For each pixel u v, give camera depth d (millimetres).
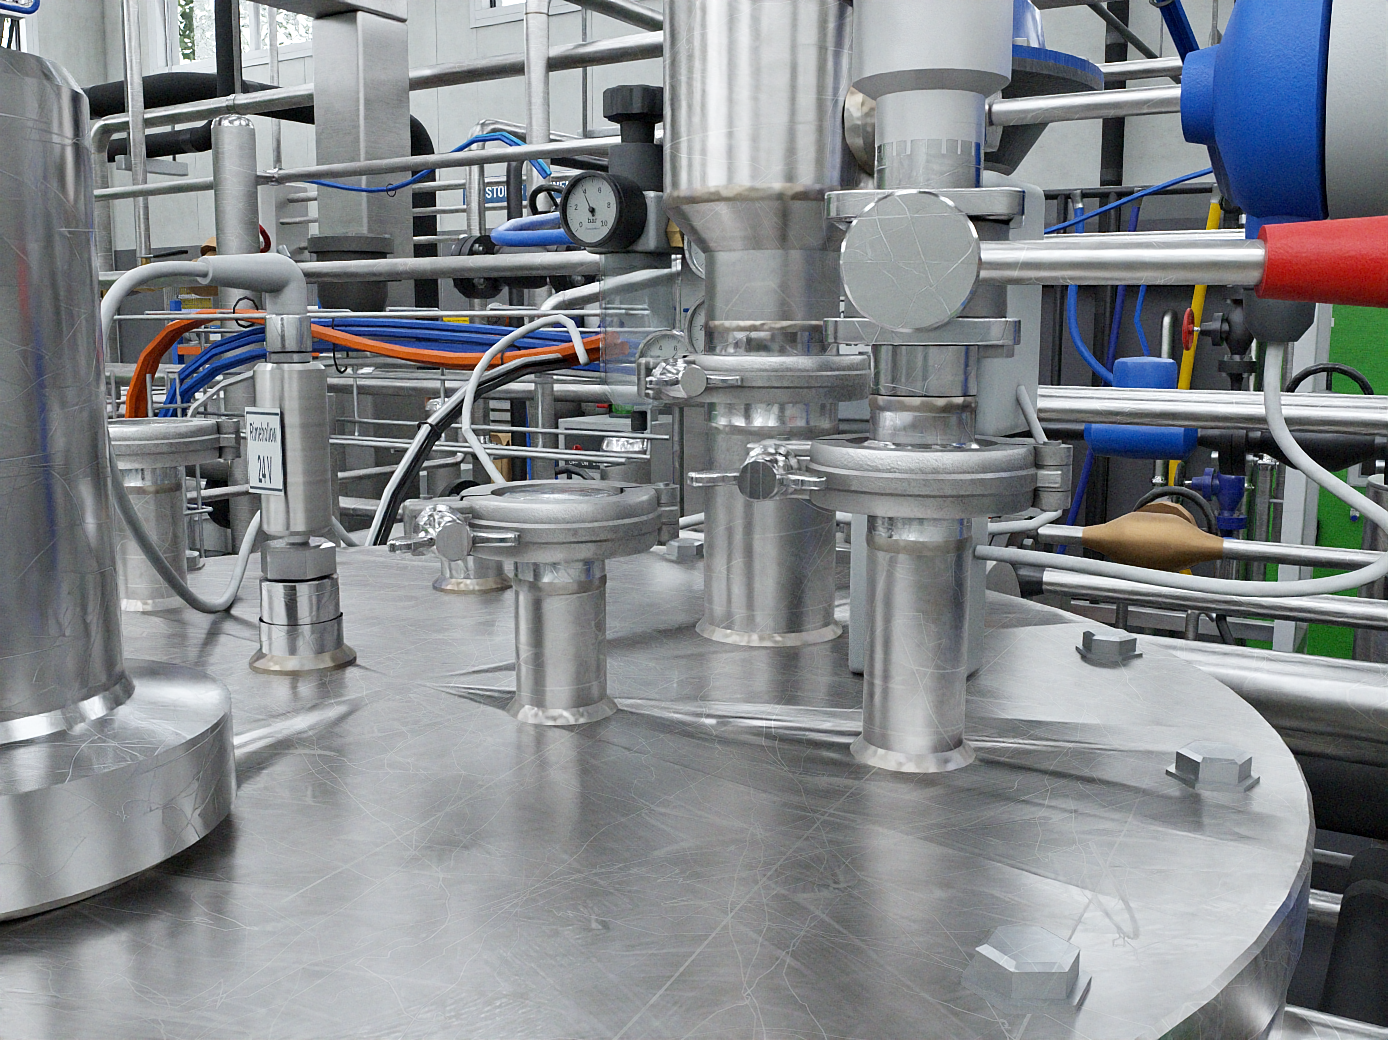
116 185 8827
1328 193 364
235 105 2551
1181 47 659
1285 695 637
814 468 338
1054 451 333
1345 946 1107
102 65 8700
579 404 6774
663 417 6452
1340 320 4416
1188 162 5145
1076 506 3734
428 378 1010
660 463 6137
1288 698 636
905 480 318
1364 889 1210
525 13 2065
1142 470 5402
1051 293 5508
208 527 5102
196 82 3504
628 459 890
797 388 456
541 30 2065
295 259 4315
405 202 2200
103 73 8712
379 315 954
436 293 4362
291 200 4255
